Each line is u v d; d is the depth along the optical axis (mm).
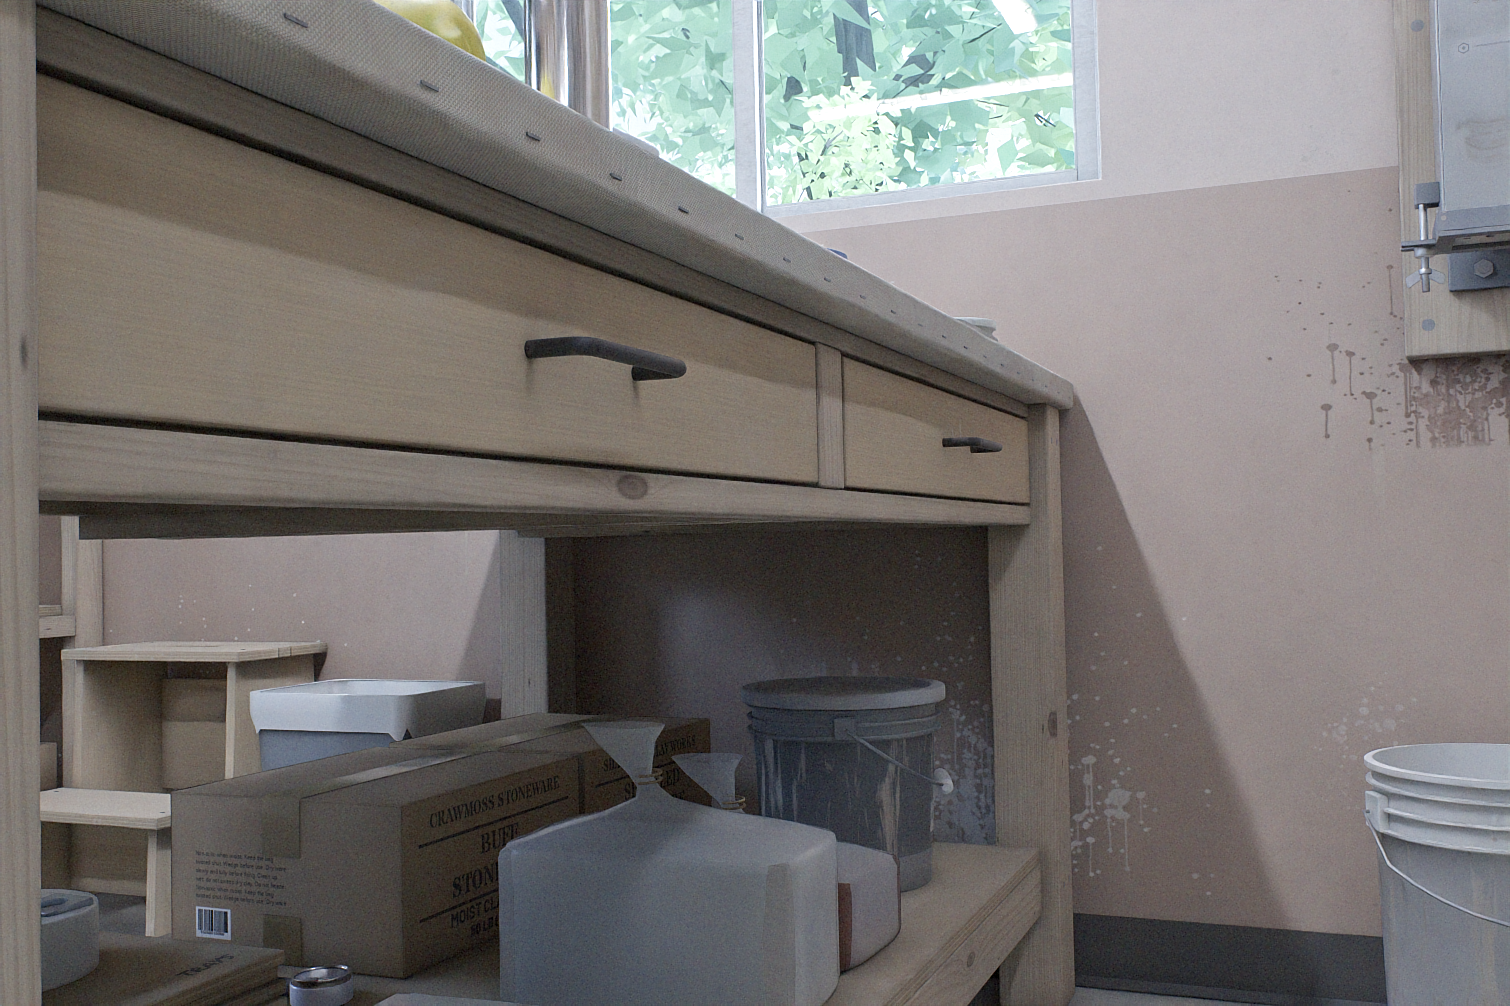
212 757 2579
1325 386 1899
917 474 1417
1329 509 1894
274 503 586
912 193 2290
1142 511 1988
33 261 437
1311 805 1895
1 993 419
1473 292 1799
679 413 915
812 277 1035
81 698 2466
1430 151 1821
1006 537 1931
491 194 720
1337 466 1892
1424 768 1758
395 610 2473
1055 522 1944
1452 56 1661
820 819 1661
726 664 2228
